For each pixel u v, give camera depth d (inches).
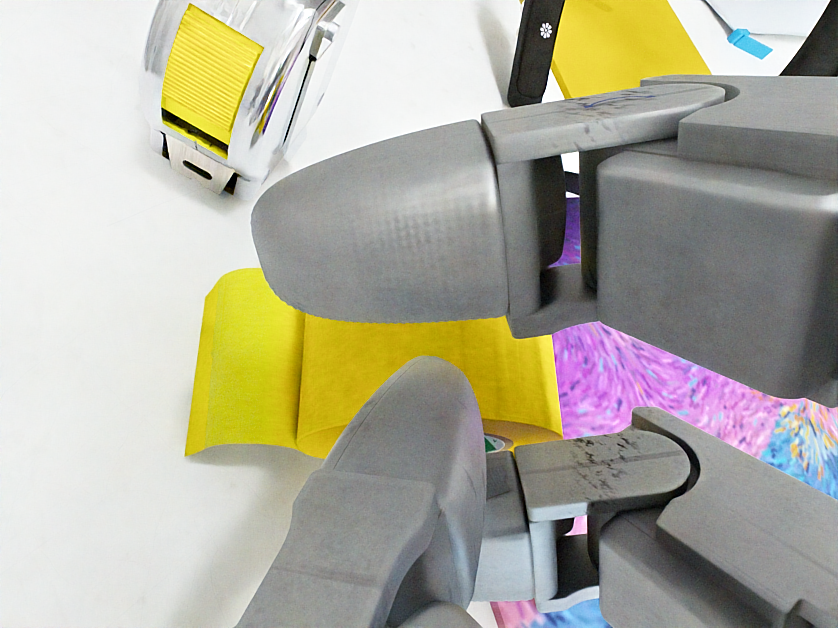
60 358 5.19
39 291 5.38
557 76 10.68
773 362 2.05
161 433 5.24
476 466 2.80
